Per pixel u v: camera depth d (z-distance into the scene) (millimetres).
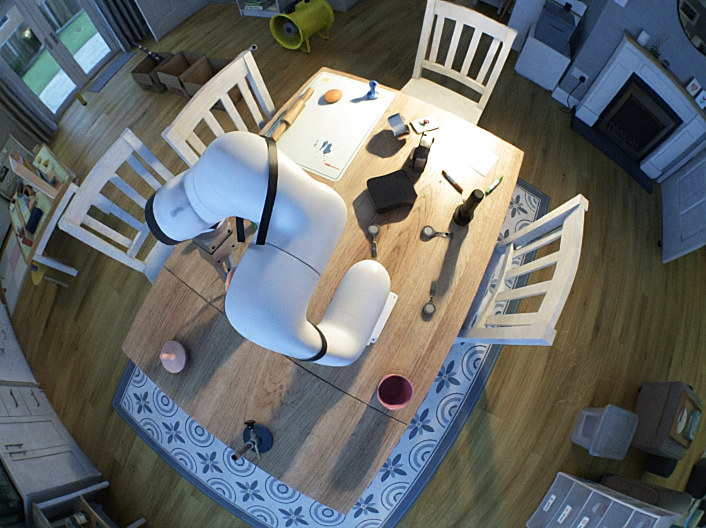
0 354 1033
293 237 260
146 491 1141
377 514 1136
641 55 893
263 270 251
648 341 1283
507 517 1065
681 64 687
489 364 1344
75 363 1374
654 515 316
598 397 1227
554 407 1245
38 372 1335
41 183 1030
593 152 1718
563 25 1285
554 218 695
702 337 1199
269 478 1208
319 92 914
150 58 1929
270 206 242
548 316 532
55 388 1309
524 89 1898
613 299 1393
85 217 730
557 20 1283
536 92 1893
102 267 1567
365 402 644
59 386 1316
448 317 693
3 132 1363
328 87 920
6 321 1357
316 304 714
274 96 1893
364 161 825
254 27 2247
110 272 1554
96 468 1152
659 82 929
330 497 572
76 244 1633
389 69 1944
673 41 611
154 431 1268
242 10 2273
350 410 639
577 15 1317
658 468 819
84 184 669
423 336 683
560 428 1203
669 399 843
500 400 1287
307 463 602
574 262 547
